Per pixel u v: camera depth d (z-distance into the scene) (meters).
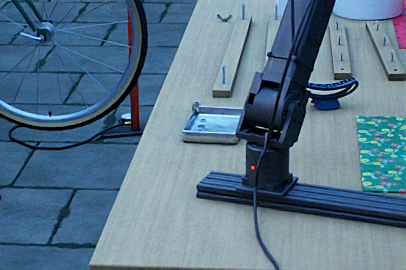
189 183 1.747
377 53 2.375
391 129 1.949
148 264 1.494
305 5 1.644
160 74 5.233
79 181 4.045
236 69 2.255
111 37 5.828
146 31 3.945
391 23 2.614
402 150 1.856
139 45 3.958
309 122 1.997
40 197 3.917
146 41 3.957
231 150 1.875
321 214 1.627
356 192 1.653
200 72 2.282
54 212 3.798
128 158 4.245
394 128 1.953
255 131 1.675
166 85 2.206
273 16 2.631
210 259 1.505
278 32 1.657
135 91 4.427
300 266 1.482
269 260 1.499
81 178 4.070
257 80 1.647
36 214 3.785
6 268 3.421
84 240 3.594
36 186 4.006
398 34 2.518
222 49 2.434
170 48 5.620
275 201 1.652
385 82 2.203
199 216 1.633
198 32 2.565
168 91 2.171
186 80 2.234
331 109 2.055
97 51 5.591
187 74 2.271
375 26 2.535
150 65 5.357
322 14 1.651
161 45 5.673
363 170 1.778
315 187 1.675
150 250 1.532
